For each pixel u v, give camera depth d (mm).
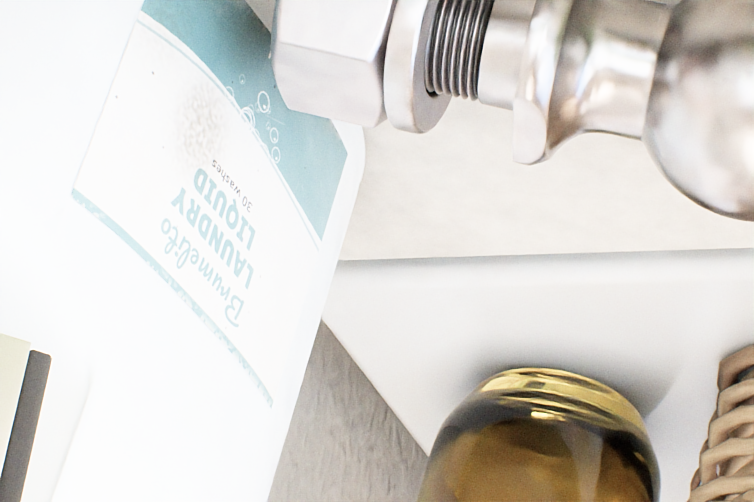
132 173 490
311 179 558
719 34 474
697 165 481
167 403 495
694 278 648
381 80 498
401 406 765
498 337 706
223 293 517
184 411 501
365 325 721
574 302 676
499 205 620
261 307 533
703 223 603
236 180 525
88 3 491
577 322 686
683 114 478
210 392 511
